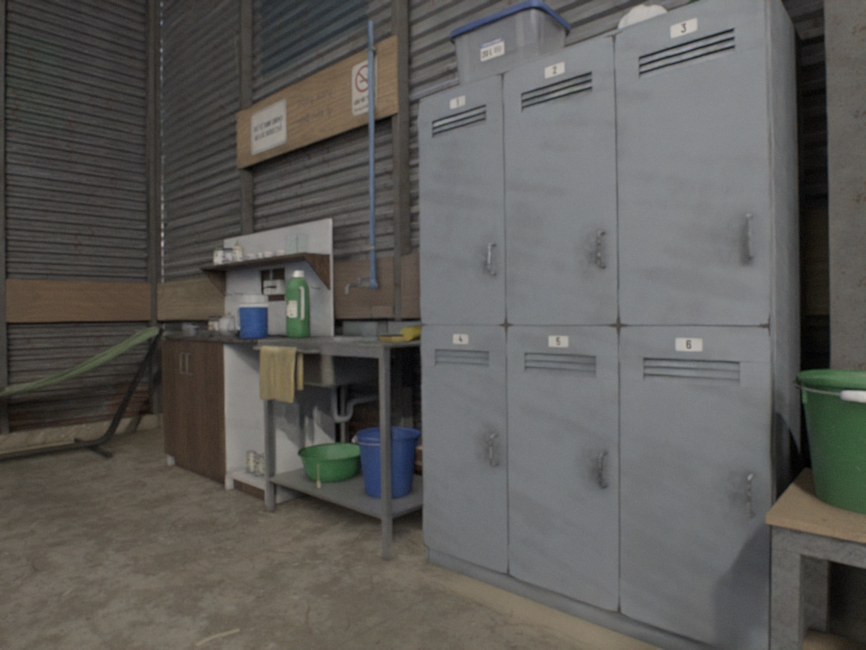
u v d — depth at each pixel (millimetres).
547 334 1824
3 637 1685
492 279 1967
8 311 4172
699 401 1513
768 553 1404
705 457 1505
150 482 3328
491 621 1777
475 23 2094
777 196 1433
